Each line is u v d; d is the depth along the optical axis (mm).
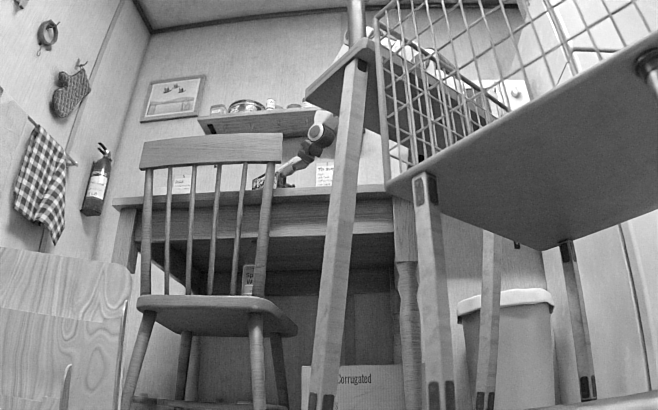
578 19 1394
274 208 1261
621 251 1118
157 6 2427
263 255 1157
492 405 988
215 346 1772
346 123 868
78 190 1884
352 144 859
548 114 540
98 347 744
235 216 1260
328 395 728
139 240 1252
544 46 1572
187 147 1250
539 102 522
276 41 2455
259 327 1108
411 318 1089
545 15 1518
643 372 977
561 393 1517
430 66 1181
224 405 1167
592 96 503
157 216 1280
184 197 1254
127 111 2340
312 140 1535
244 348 1762
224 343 1776
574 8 1418
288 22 2516
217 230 1246
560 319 1561
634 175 680
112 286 832
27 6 1463
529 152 622
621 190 729
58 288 790
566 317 1505
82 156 1919
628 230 1079
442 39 2371
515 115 548
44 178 1562
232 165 2127
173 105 2300
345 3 2491
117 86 2228
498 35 2364
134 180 2142
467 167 662
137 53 2436
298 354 1738
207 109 2287
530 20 560
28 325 710
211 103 2302
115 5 2152
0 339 679
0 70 1352
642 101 504
